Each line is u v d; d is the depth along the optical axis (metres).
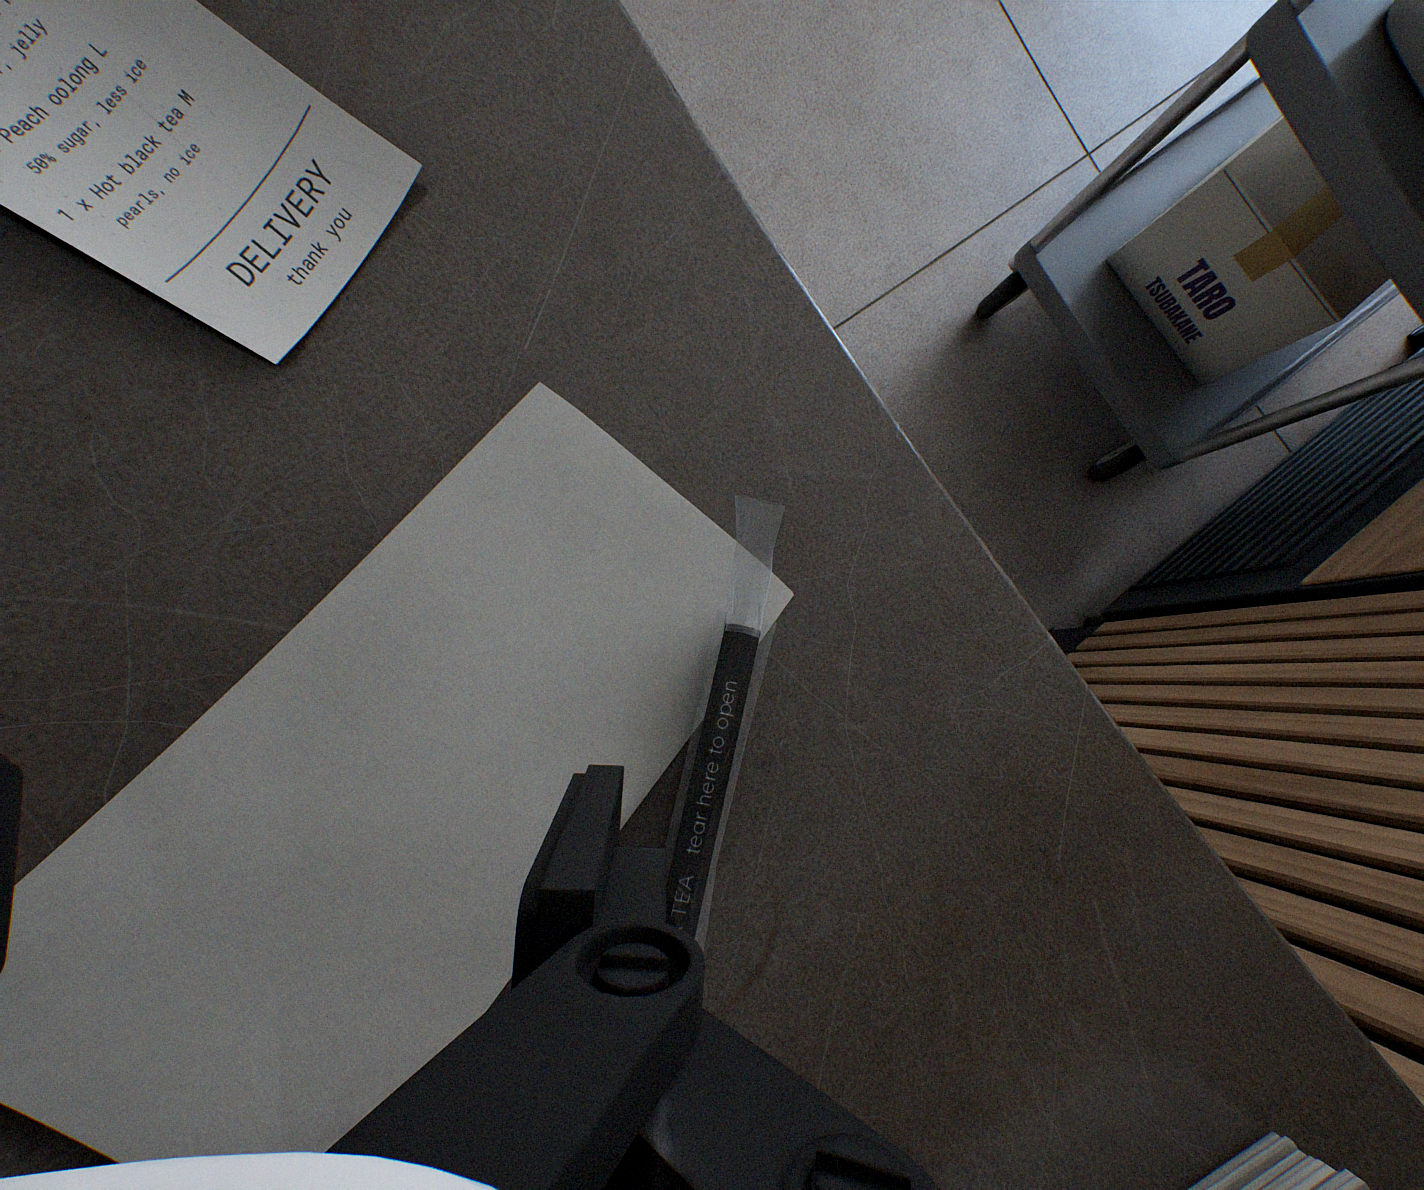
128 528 0.144
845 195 1.245
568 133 0.176
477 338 0.164
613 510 0.165
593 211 0.175
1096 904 0.186
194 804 0.139
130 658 0.141
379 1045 0.142
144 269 0.148
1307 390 1.438
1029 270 1.132
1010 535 1.248
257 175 0.157
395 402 0.158
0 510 0.140
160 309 0.150
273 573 0.148
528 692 0.156
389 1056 0.142
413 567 0.153
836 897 0.169
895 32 1.304
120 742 0.139
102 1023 0.133
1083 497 1.293
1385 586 0.791
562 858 0.068
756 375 0.180
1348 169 0.802
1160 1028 0.185
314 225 0.158
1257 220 0.999
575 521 0.163
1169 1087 0.184
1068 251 1.155
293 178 0.158
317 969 0.141
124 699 0.140
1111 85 1.406
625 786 0.159
